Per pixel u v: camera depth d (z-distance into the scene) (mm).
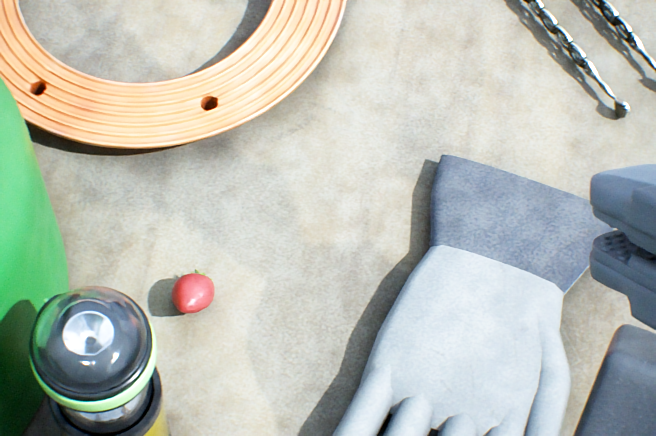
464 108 1042
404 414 920
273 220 1004
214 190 1013
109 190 1012
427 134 1033
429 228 1002
